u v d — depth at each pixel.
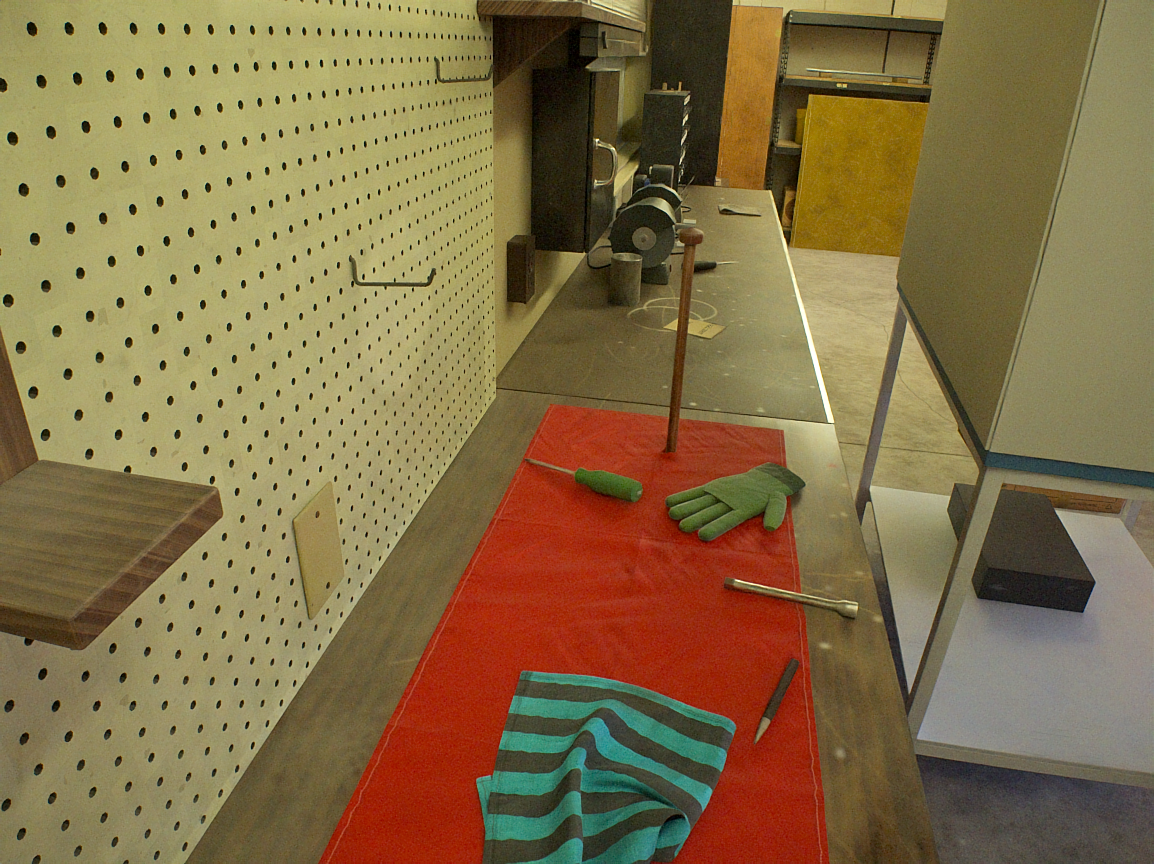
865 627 0.833
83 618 0.276
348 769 0.642
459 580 0.884
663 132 2.959
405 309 0.888
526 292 1.434
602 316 1.757
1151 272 1.060
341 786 0.626
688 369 1.489
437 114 0.915
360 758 0.654
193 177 0.494
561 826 0.574
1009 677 1.685
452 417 1.106
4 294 0.360
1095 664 1.722
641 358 1.531
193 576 0.539
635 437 1.221
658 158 3.004
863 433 3.296
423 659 0.765
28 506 0.333
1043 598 1.899
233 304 0.556
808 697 0.737
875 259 6.153
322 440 0.719
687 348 1.592
